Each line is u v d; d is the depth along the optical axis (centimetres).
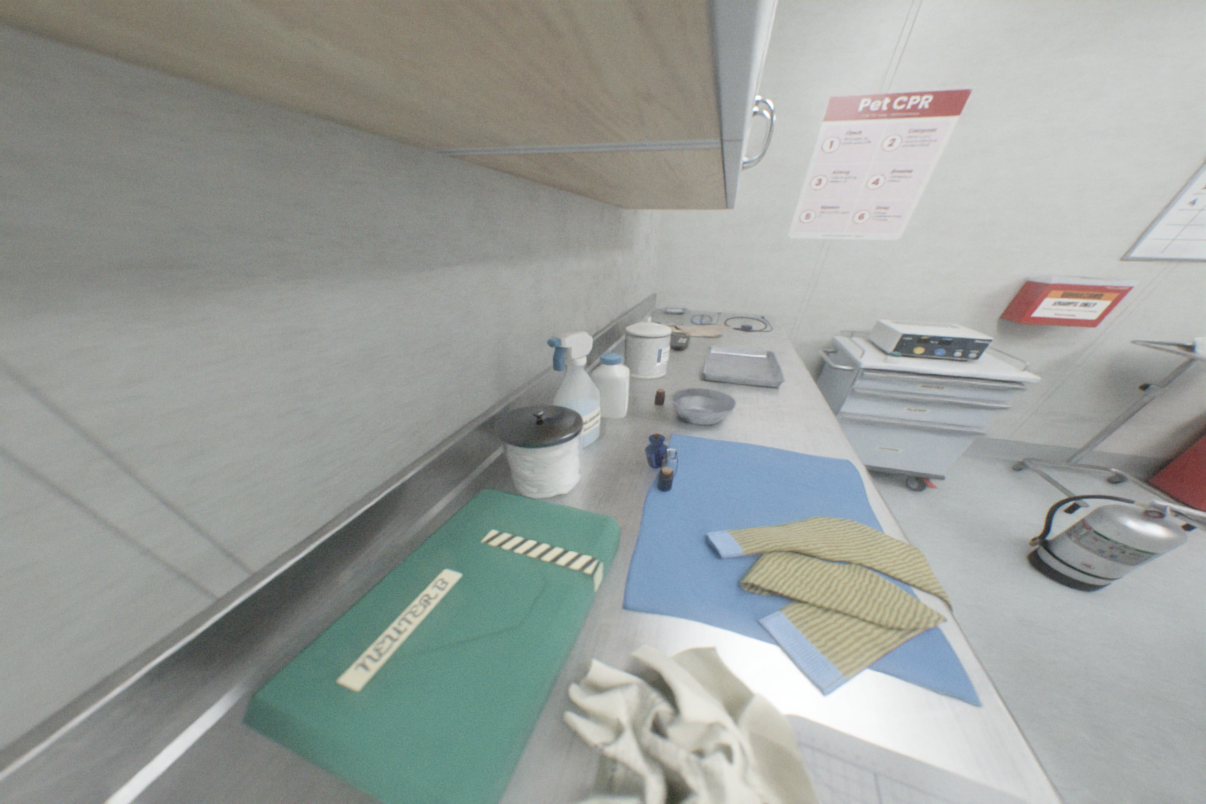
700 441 68.2
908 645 34.4
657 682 30.8
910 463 163.7
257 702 24.5
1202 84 112.6
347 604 37.1
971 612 116.9
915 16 117.9
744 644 34.2
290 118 27.0
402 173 36.8
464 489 54.1
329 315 32.7
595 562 35.1
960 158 135.2
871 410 152.7
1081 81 117.8
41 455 19.6
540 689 26.3
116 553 23.0
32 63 17.1
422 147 37.8
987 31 116.3
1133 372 163.2
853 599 37.5
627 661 32.6
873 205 149.5
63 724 21.3
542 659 27.6
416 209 39.3
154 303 22.4
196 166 22.9
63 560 21.0
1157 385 155.2
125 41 17.5
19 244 17.7
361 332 36.1
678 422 75.2
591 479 56.9
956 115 128.8
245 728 27.7
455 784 20.9
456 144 36.2
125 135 20.1
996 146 131.1
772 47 129.7
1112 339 157.7
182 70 20.5
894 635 34.8
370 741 22.6
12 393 18.4
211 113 23.1
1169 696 96.0
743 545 43.2
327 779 25.2
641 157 40.3
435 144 36.4
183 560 26.3
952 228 148.0
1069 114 122.6
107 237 20.2
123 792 24.1
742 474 58.9
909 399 142.8
